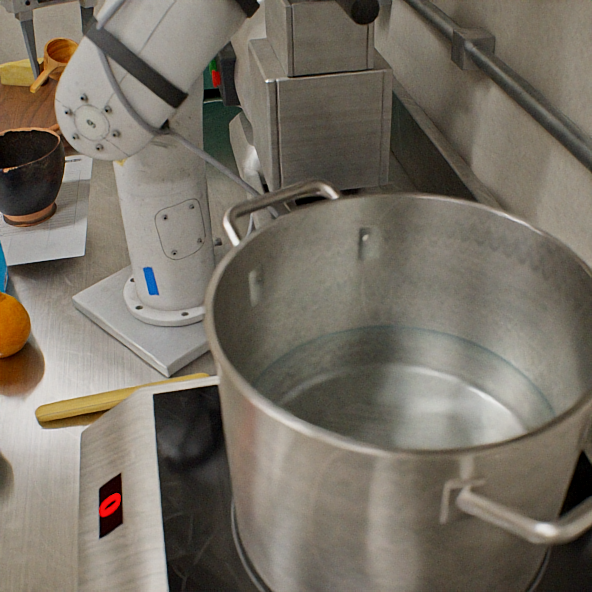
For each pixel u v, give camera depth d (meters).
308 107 0.841
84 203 1.072
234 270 0.458
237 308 0.475
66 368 0.796
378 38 1.267
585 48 0.647
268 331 0.524
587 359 0.440
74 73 0.603
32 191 0.973
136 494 0.550
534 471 0.361
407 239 0.527
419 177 1.064
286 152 0.869
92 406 0.733
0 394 0.765
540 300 0.489
